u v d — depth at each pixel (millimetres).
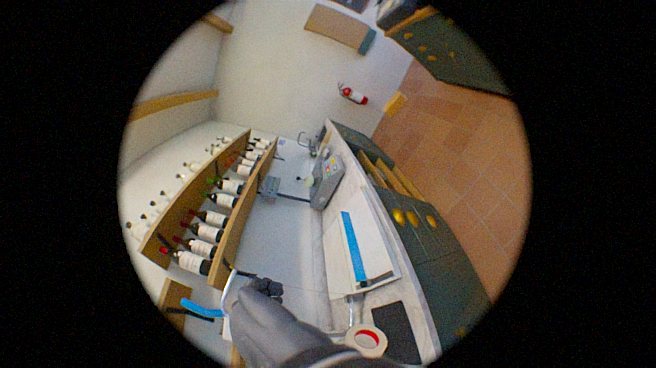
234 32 887
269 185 958
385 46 1240
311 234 912
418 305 206
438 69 698
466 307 210
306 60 1372
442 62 576
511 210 335
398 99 1492
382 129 1948
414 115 1333
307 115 1903
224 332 210
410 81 1406
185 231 501
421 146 1202
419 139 1237
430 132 1099
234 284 464
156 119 625
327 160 984
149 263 255
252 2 629
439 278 317
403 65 1415
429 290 263
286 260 694
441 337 134
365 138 1915
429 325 155
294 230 883
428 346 116
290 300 521
